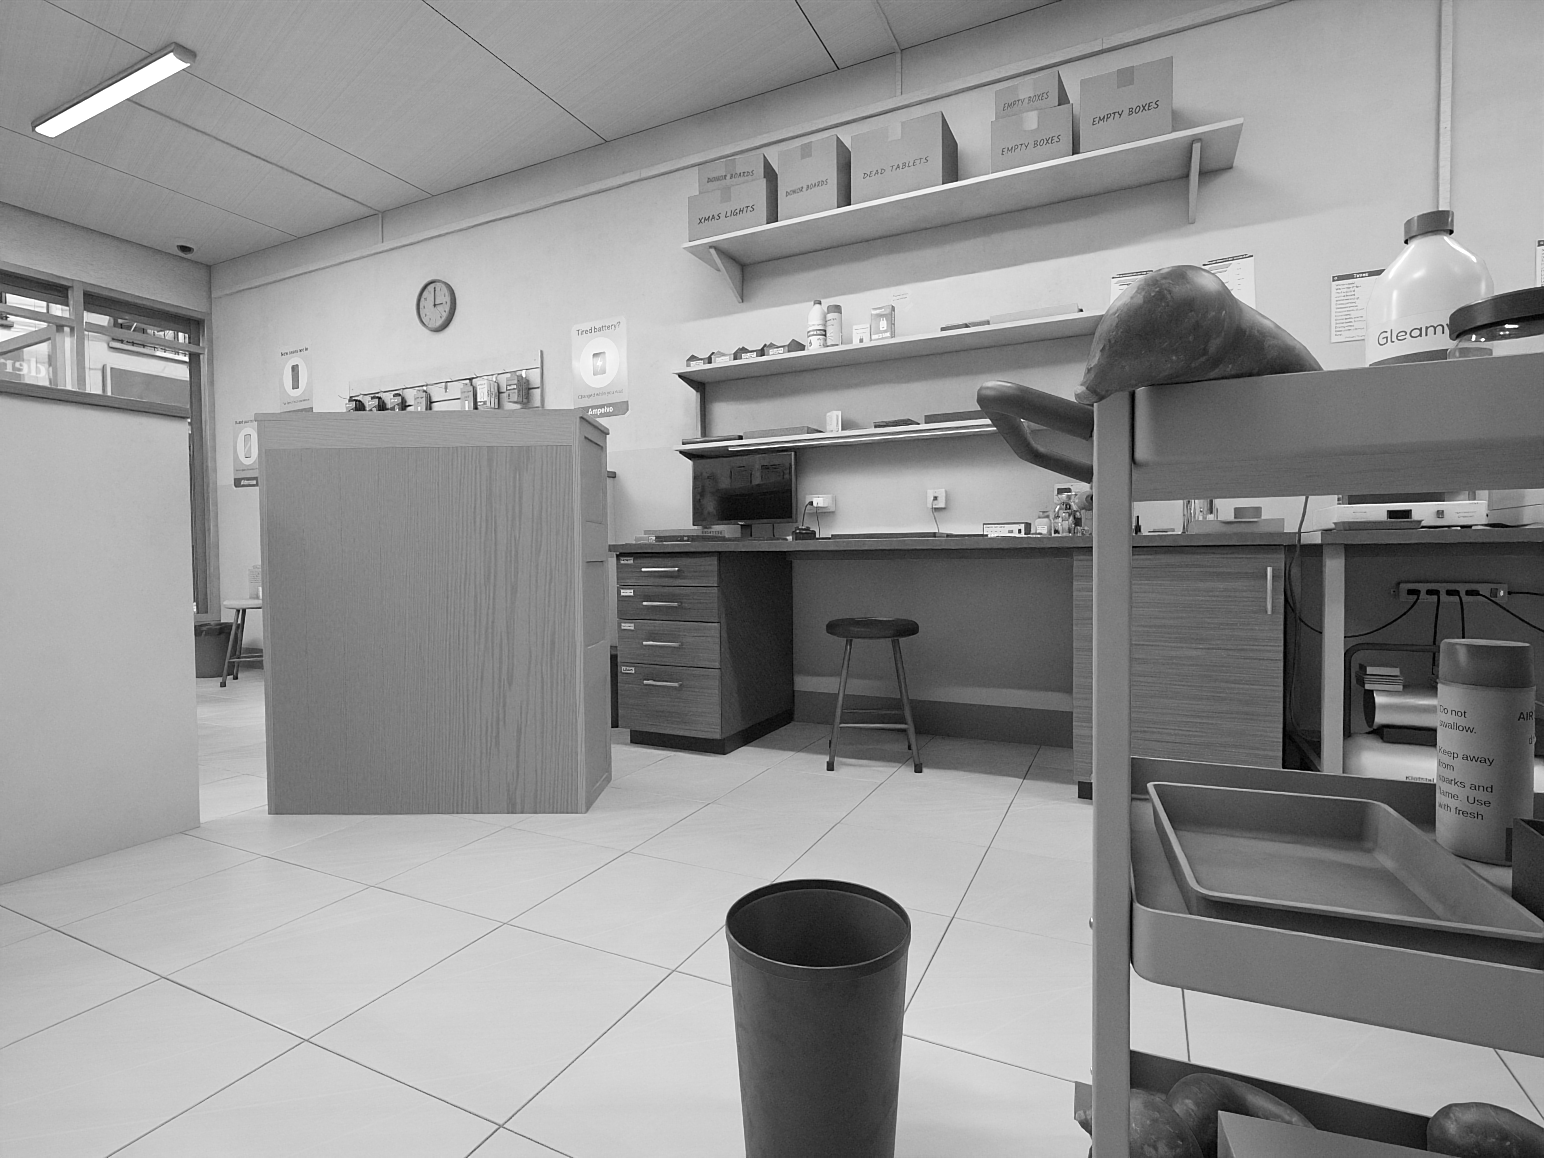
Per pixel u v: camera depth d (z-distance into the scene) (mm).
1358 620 2420
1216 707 2021
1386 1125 763
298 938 1460
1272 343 454
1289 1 2454
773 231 2997
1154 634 2081
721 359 3176
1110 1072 503
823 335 3064
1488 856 659
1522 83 2212
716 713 2709
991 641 2930
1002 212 2849
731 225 3046
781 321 3285
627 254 3634
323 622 2149
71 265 4491
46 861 1786
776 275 3290
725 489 3259
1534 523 1809
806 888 1007
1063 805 2185
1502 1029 416
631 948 1412
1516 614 2252
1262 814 720
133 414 1937
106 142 3630
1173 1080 839
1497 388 409
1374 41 2361
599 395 3731
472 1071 1078
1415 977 431
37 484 1769
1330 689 1925
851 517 3169
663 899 1611
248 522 5054
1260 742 1979
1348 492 726
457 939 1450
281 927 1504
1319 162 2431
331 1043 1144
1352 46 2385
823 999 795
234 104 3335
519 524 2131
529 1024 1185
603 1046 1131
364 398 4475
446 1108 1006
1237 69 2522
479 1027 1179
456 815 2148
